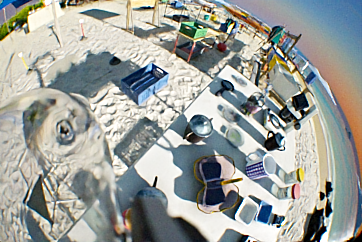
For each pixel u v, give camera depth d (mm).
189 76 1807
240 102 618
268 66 1745
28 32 1829
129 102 1315
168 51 2088
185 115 483
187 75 1809
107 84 1374
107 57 1655
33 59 1253
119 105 1263
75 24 2303
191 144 423
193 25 1825
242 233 263
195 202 316
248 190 365
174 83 1644
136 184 310
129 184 304
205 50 2483
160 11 3977
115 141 1050
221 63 2336
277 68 1327
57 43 1656
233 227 277
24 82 964
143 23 2753
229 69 789
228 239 249
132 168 333
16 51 1195
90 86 1295
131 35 2206
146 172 337
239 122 536
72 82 1253
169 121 1310
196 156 402
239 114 565
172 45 2262
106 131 1075
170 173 353
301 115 426
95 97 1235
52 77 1193
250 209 318
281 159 480
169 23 3118
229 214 305
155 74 1655
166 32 2619
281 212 315
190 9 5847
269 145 468
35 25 1953
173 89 1577
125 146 1052
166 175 346
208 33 2046
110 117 1162
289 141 572
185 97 1551
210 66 2137
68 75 1293
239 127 520
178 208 297
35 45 1494
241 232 266
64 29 2071
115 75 1484
